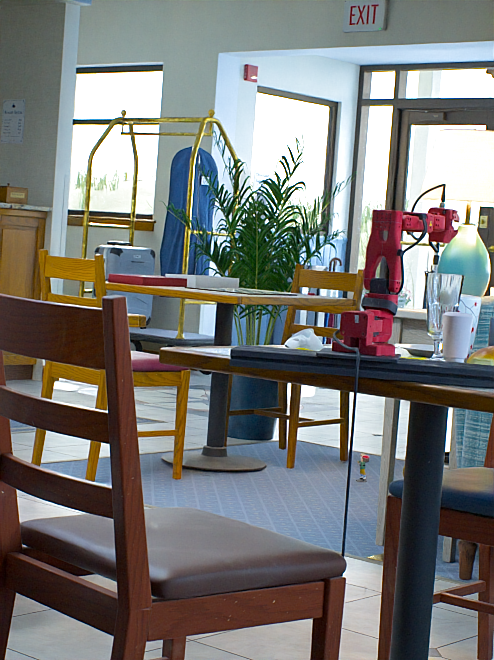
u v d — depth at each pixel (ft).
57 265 17.866
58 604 7.139
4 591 7.542
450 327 8.646
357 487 18.901
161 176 34.649
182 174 31.898
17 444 20.486
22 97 29.534
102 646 10.831
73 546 7.274
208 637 11.284
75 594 7.024
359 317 7.868
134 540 6.604
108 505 6.683
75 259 17.595
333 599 7.396
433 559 9.087
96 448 17.529
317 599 7.372
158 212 34.711
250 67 34.170
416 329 14.978
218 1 33.452
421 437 9.008
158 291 18.862
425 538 9.039
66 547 7.317
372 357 7.752
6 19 29.879
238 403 22.578
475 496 9.598
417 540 9.038
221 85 33.619
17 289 28.635
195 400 27.602
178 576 6.747
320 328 21.374
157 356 18.437
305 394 30.228
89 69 36.866
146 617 6.690
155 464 19.592
